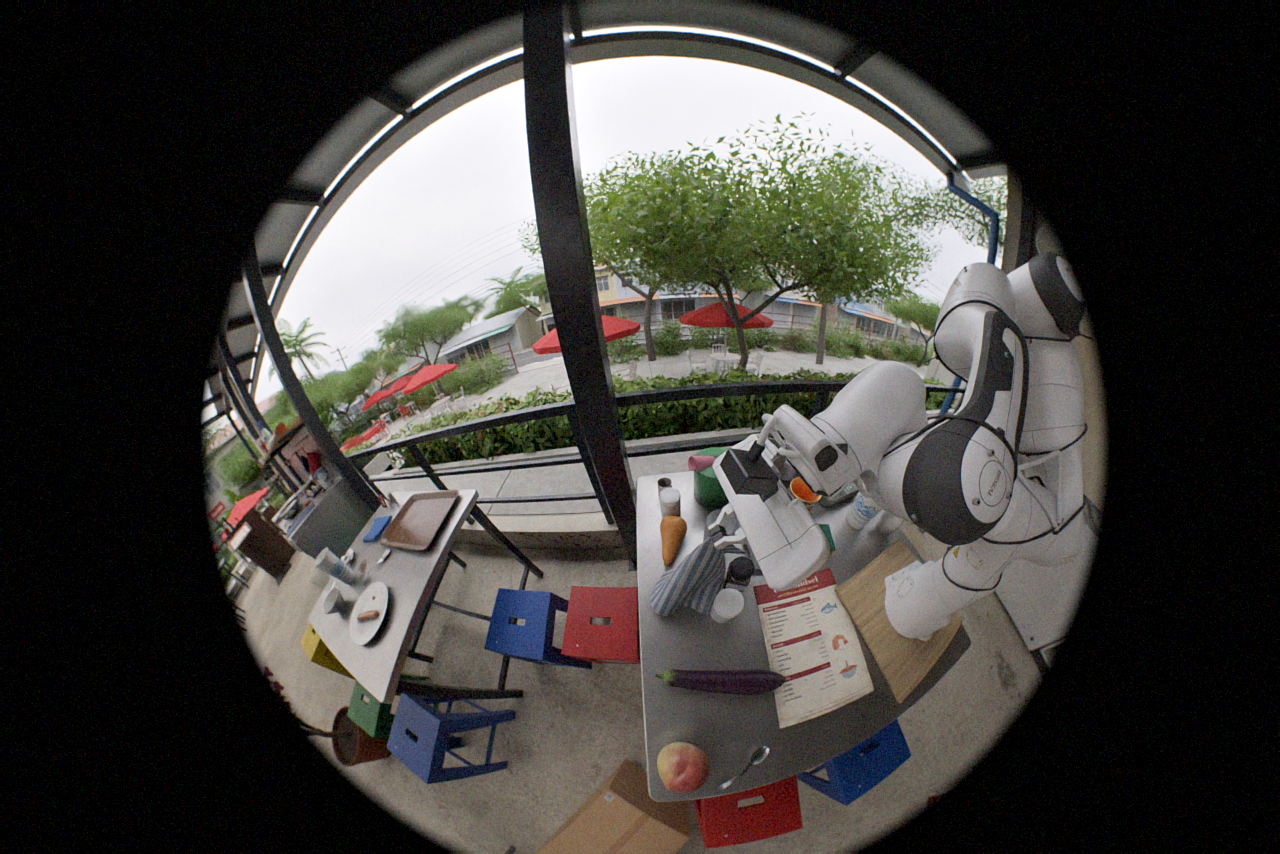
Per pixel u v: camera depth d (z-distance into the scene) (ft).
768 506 0.737
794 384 2.457
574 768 1.032
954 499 0.218
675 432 7.590
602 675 2.267
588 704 1.877
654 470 6.048
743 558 1.245
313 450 1.692
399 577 1.238
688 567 1.002
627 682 2.186
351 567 1.112
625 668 2.367
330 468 2.072
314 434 1.419
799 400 6.741
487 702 1.594
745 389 2.481
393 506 2.084
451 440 6.787
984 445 0.173
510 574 3.667
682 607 1.271
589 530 3.795
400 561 1.391
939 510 0.252
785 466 1.976
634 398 2.473
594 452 2.193
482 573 3.610
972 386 0.229
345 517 2.193
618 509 2.762
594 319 1.461
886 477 0.487
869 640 0.739
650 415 6.617
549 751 1.187
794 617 1.066
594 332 1.519
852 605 0.970
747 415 6.766
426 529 1.790
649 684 0.870
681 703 0.762
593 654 1.632
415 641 1.747
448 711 1.083
